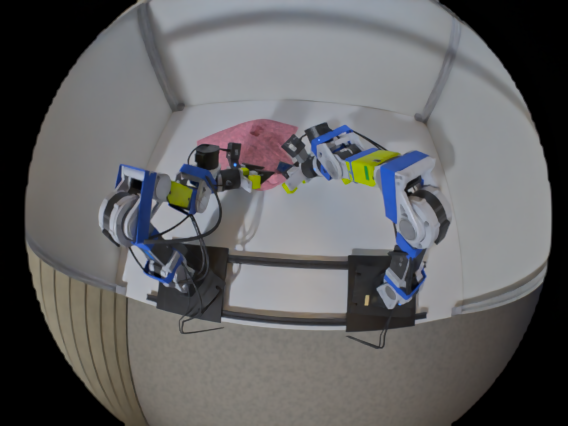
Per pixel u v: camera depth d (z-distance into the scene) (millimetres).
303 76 754
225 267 586
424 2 254
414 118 845
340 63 677
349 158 379
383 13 418
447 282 569
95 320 808
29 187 129
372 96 801
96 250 496
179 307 541
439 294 557
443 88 623
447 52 459
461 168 607
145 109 675
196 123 840
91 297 831
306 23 527
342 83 765
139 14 303
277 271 607
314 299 575
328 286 588
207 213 677
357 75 716
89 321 748
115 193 275
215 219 669
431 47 483
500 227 398
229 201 691
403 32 472
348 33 544
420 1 263
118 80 454
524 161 255
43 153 193
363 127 808
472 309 447
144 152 735
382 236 638
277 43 616
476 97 425
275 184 706
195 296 546
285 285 592
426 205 265
